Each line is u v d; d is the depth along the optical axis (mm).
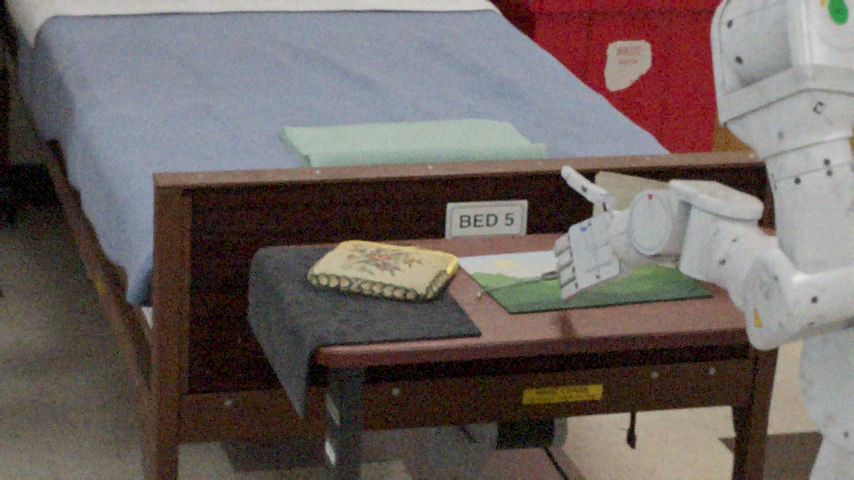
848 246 2390
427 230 3266
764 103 2368
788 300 2379
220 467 4177
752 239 2592
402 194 3238
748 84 2445
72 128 3954
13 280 5000
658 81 4847
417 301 2964
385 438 4331
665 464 4286
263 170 3207
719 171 3362
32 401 4407
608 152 3775
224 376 3255
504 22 4553
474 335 2879
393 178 3216
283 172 3203
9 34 5103
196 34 4355
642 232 2754
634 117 4860
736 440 3561
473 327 2897
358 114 3910
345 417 3016
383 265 3013
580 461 4280
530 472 4224
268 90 4016
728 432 4438
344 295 2979
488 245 3199
